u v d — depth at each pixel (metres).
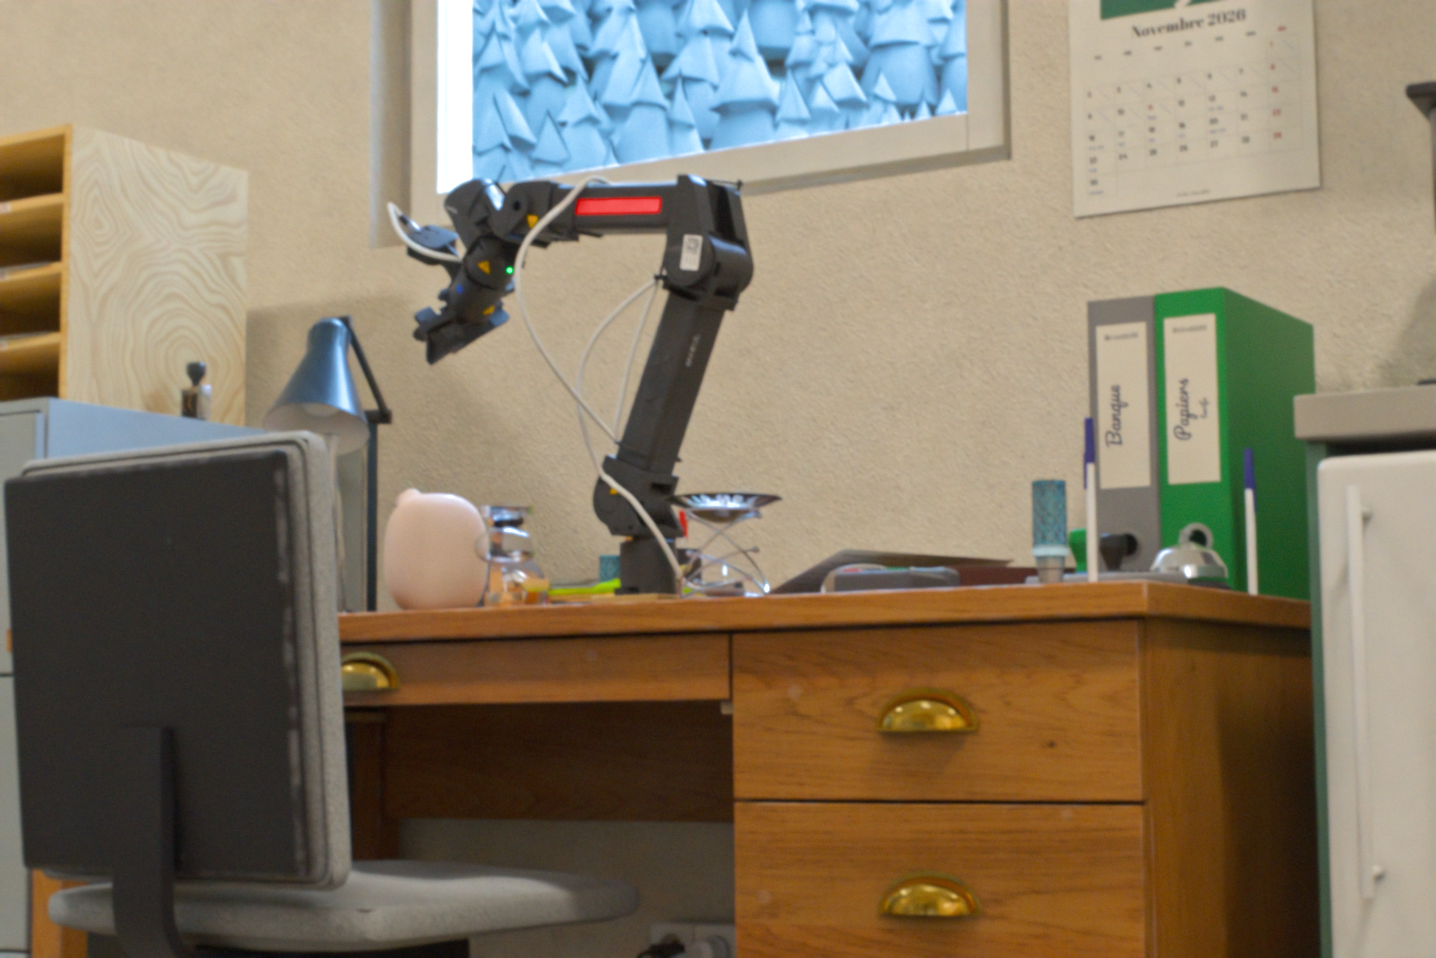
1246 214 2.779
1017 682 2.160
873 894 2.217
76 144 3.080
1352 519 2.004
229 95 3.615
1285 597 2.557
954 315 2.962
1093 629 2.127
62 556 2.400
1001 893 2.152
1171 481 2.467
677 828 3.105
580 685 2.403
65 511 2.397
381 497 3.401
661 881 3.111
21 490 2.435
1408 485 2.026
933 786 2.195
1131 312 2.511
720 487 3.114
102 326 3.101
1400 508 2.028
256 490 2.244
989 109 3.016
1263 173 2.768
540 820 3.216
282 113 3.557
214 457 2.279
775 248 3.101
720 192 2.581
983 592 2.163
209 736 2.283
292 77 3.553
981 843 2.166
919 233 2.996
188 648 2.298
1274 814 2.389
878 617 2.215
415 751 3.249
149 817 2.306
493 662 2.460
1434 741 1.997
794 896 2.259
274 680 2.233
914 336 2.988
